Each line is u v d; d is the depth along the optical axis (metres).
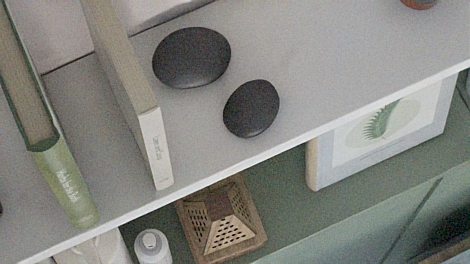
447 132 1.354
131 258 1.286
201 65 0.857
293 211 1.324
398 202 1.506
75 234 0.832
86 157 0.851
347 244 1.647
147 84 0.678
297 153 1.346
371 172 1.339
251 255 1.307
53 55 0.851
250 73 0.872
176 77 0.854
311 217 1.321
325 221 1.320
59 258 1.125
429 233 1.930
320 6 0.890
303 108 0.864
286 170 1.339
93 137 0.856
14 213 0.837
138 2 0.833
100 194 0.842
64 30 0.819
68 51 0.857
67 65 0.874
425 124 1.297
